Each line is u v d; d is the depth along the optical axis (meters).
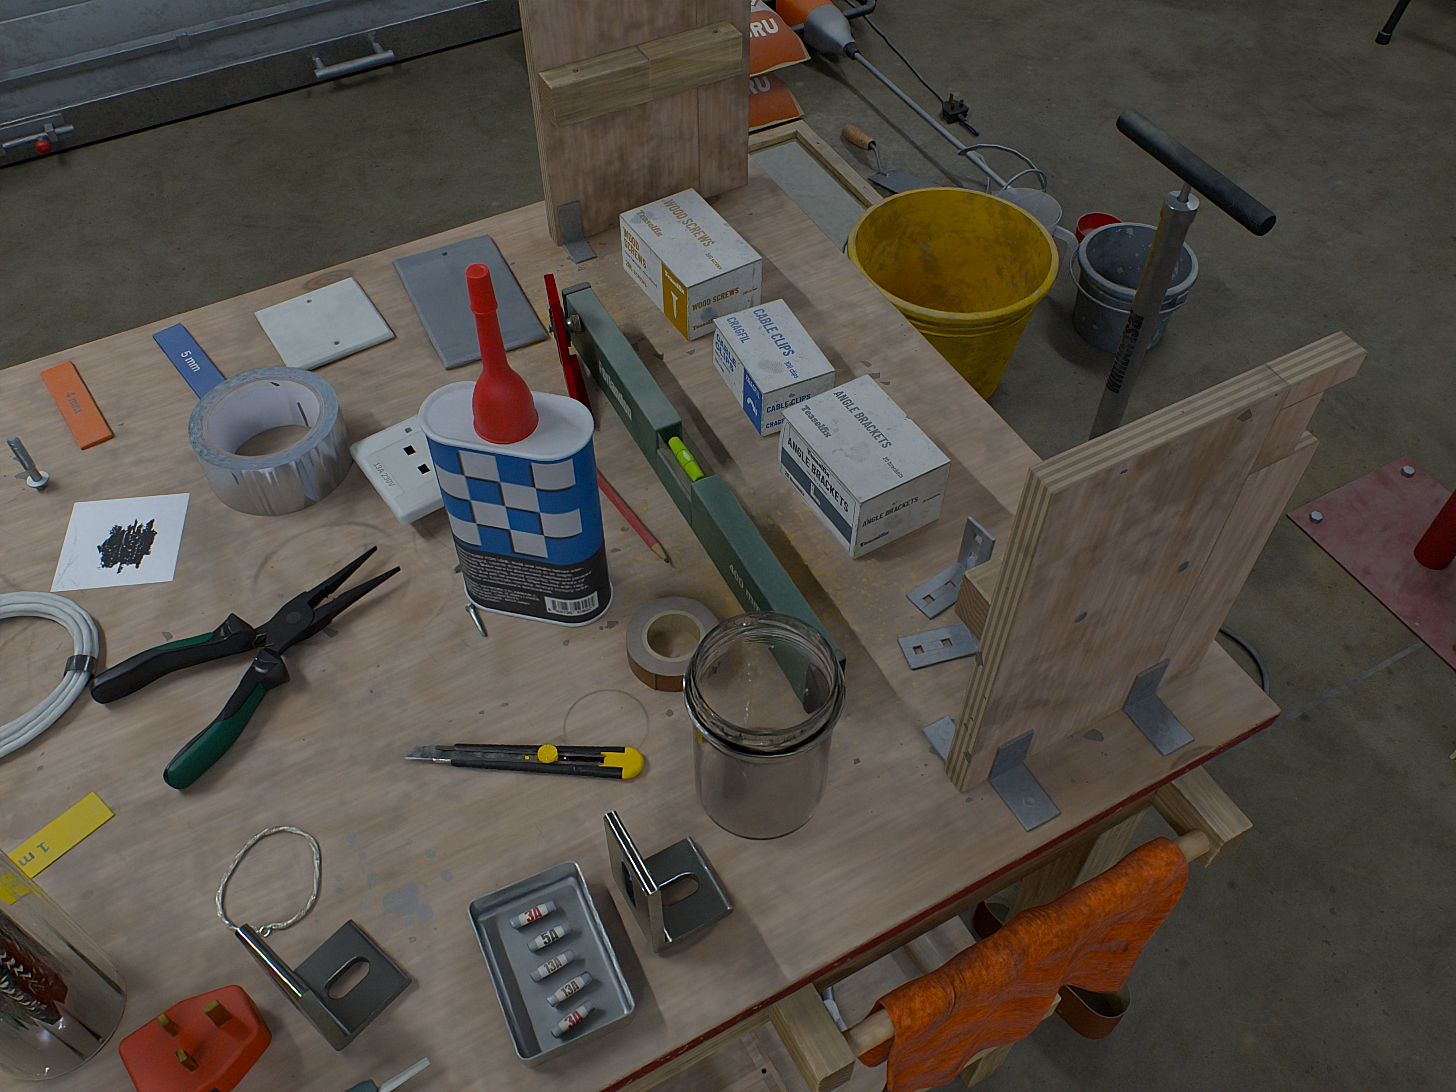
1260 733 1.702
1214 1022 1.460
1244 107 2.666
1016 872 0.796
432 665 0.814
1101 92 2.700
